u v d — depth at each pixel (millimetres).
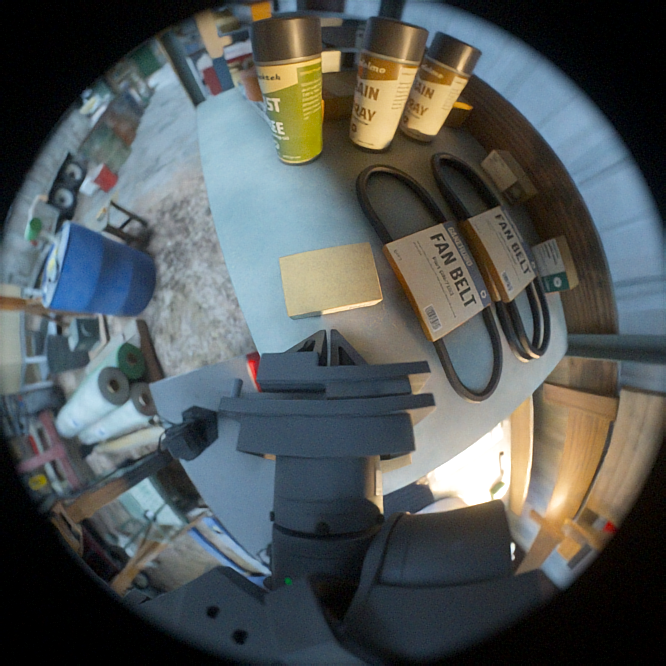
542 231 230
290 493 67
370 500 68
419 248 205
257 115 211
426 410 83
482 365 223
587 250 144
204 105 205
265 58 55
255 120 211
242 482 509
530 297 219
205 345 1280
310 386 101
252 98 155
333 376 93
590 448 161
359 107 146
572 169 137
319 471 71
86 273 559
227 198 210
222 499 504
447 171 223
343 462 74
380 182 218
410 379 94
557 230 194
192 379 506
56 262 339
